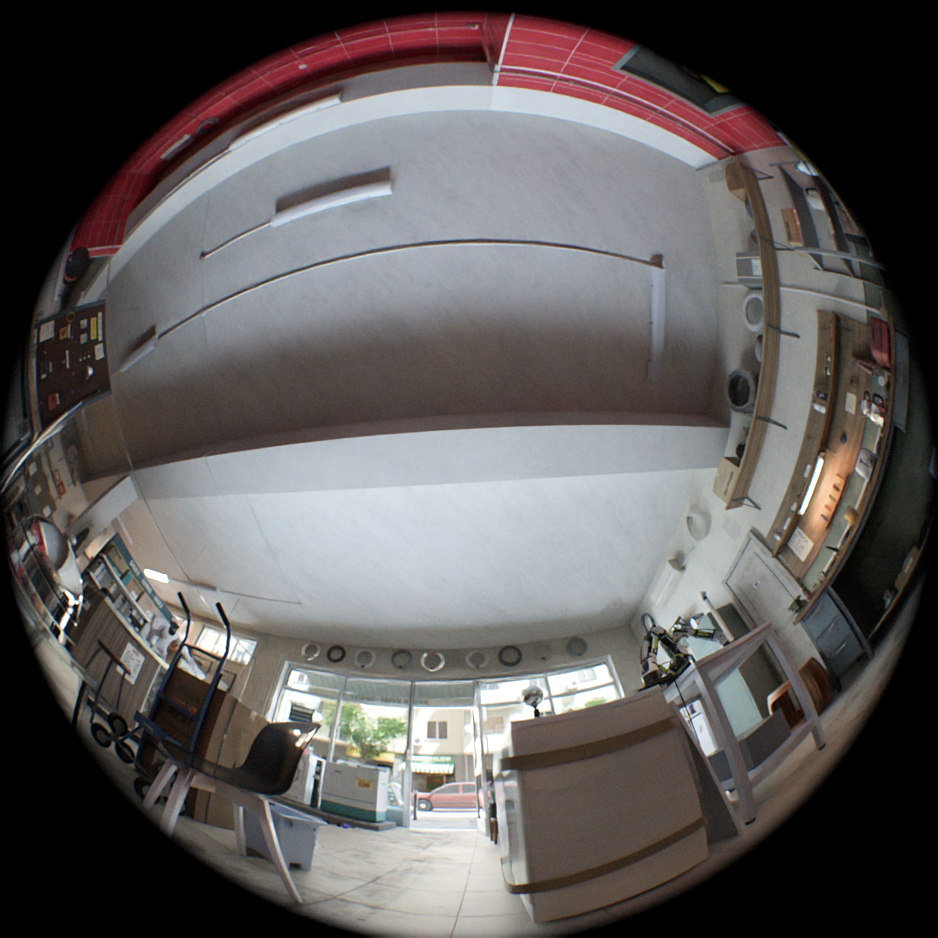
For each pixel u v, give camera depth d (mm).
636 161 1368
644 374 2577
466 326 2366
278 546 3464
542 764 551
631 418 2547
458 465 2502
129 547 3639
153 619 1624
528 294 2234
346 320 2268
